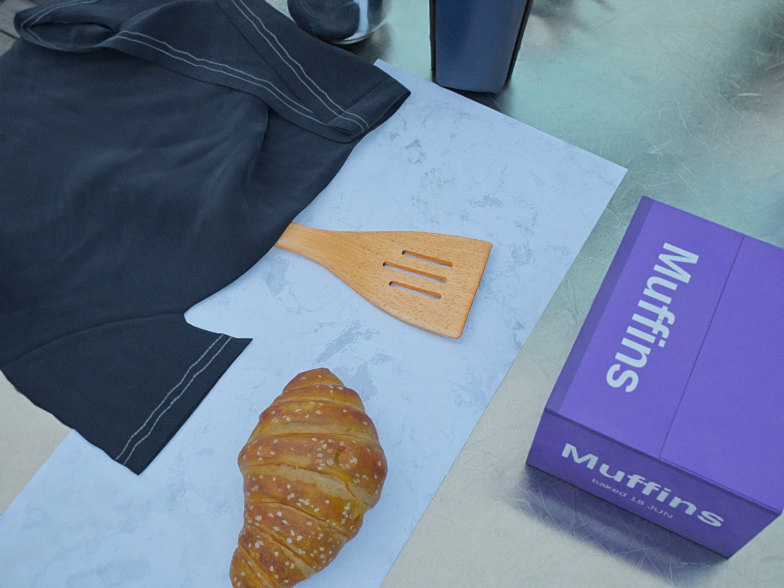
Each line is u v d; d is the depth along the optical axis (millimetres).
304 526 523
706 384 514
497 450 586
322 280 648
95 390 604
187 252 657
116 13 769
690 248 560
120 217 669
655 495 530
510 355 618
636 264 554
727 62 751
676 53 756
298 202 668
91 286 645
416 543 557
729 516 507
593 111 725
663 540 557
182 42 749
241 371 613
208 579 545
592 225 670
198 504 568
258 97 710
